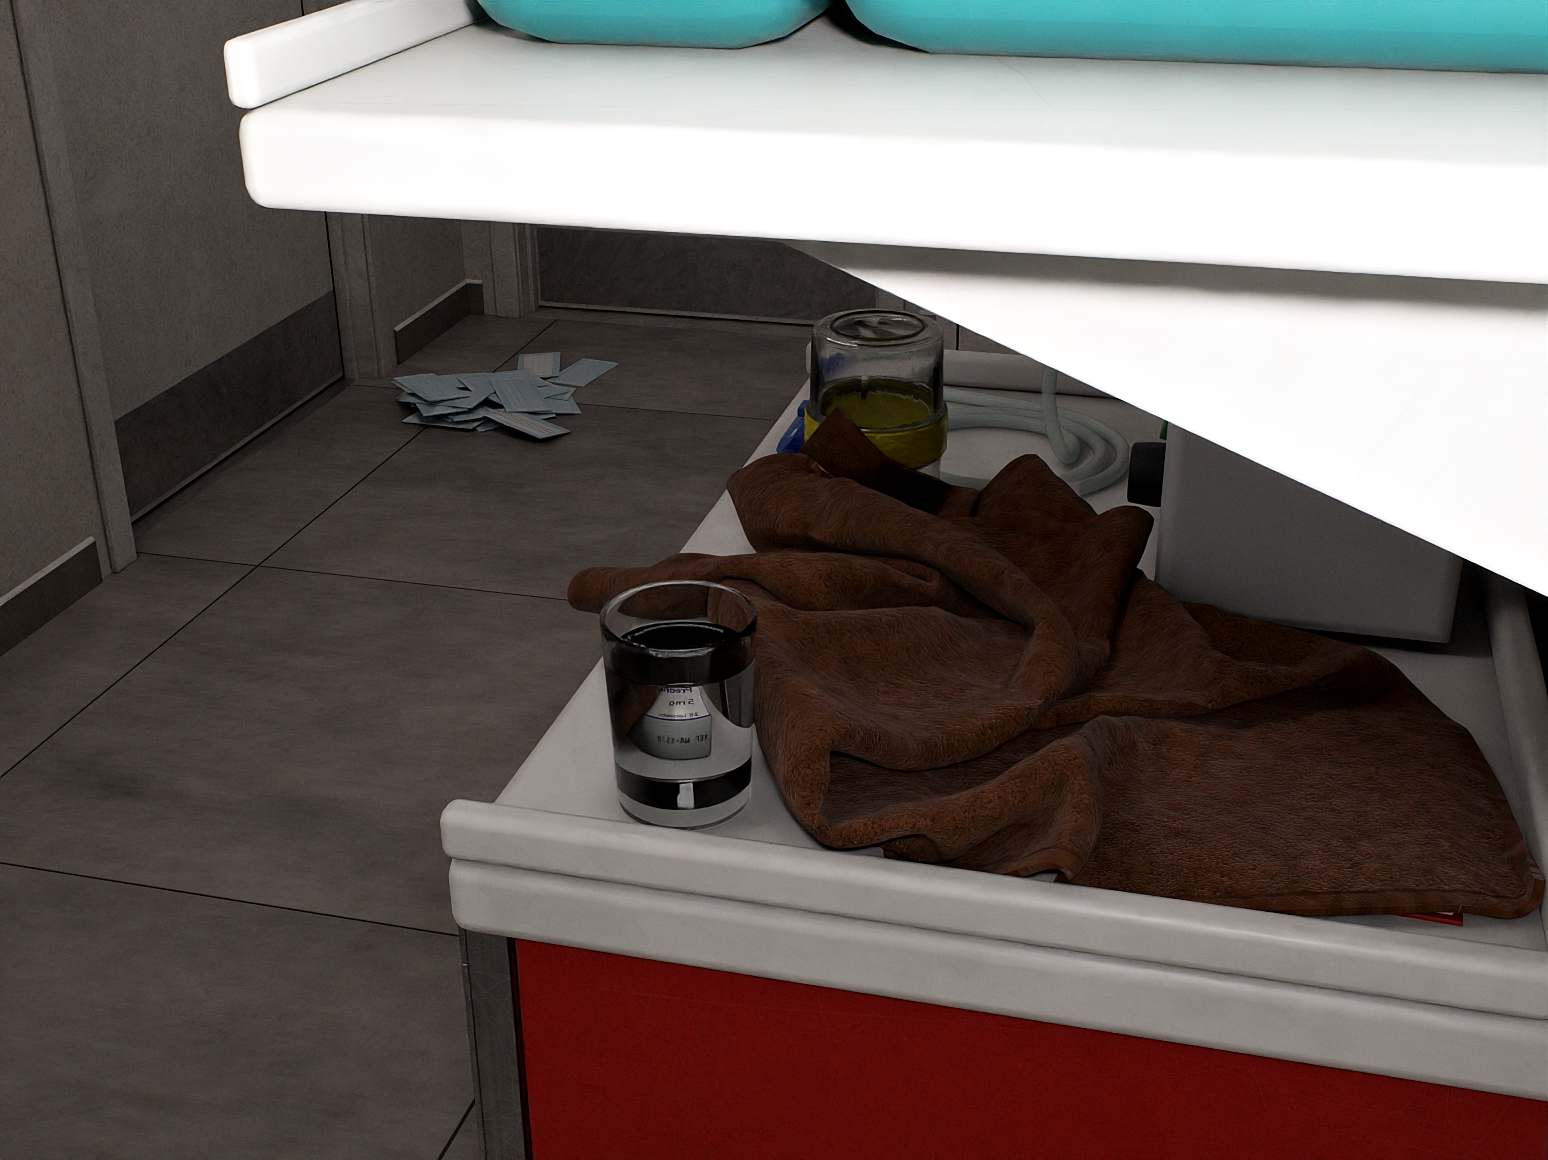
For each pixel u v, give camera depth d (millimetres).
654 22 240
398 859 2459
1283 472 229
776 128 202
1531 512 222
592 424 3939
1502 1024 712
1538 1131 739
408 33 249
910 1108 818
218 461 3744
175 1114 2017
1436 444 222
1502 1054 715
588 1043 851
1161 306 224
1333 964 718
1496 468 221
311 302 4047
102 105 3254
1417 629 970
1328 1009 728
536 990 846
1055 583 1011
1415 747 866
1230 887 774
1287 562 973
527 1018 855
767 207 202
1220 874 781
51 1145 1976
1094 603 971
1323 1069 753
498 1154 902
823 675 867
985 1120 810
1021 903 744
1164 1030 751
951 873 758
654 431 3897
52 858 2470
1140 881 782
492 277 4615
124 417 3411
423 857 2463
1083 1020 760
